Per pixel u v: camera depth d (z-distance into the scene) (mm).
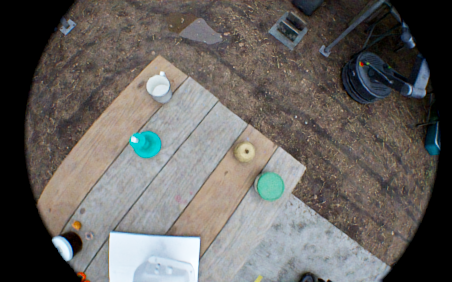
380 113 1908
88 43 1455
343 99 1834
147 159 666
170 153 684
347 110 1823
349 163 1731
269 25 1812
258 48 1742
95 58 1450
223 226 683
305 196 1596
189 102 727
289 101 1712
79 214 590
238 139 740
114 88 1445
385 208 1741
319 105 1763
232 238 676
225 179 706
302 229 1540
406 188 1838
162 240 617
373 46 2069
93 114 1382
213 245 660
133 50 1520
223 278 646
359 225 1653
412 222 1798
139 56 1524
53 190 582
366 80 1621
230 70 1652
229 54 1676
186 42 1620
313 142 1690
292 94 1730
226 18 1734
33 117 1273
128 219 621
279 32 1811
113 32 1512
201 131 718
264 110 1651
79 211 592
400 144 1906
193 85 741
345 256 1573
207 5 1721
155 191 654
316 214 1580
